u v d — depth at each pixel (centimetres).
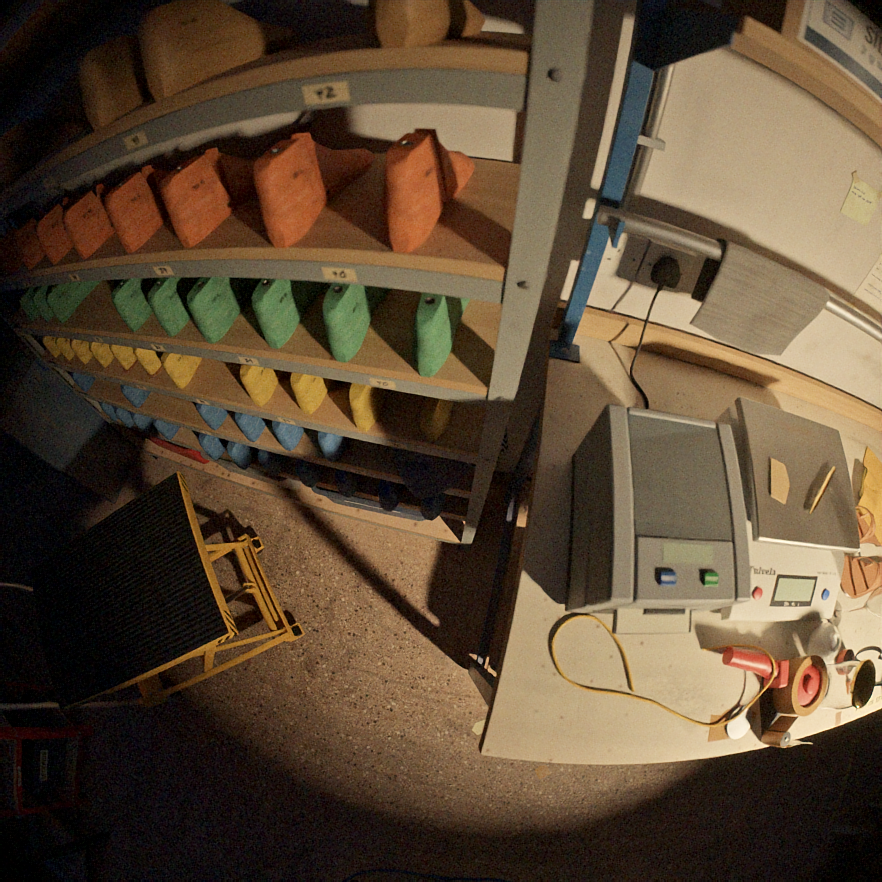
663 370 68.1
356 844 83.1
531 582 50.6
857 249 34.3
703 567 34.6
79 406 121.5
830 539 38.5
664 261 51.5
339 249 37.0
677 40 19.0
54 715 83.4
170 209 34.9
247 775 95.3
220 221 42.2
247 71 20.3
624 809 84.7
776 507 42.3
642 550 36.2
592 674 43.5
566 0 12.9
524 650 45.9
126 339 63.8
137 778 85.4
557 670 44.2
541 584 50.3
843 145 22.9
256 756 100.0
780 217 39.2
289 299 54.2
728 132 32.8
